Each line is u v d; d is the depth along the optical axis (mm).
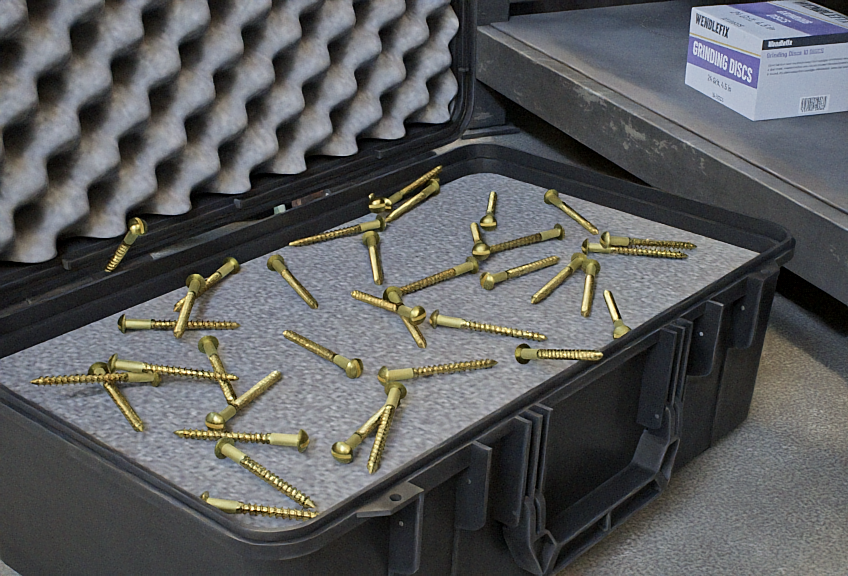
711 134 1197
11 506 785
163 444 724
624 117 1271
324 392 777
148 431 735
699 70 1307
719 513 899
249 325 852
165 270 893
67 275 855
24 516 779
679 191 1207
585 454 815
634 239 952
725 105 1273
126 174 877
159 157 892
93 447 684
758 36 1209
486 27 1532
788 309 1180
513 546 763
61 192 844
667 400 842
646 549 862
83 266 863
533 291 902
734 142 1178
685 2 1646
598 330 852
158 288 886
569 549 796
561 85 1371
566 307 881
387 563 689
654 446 847
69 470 719
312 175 1001
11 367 798
